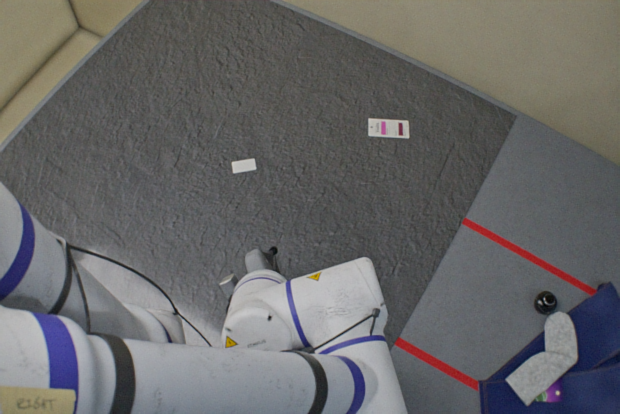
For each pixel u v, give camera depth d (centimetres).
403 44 166.1
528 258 130.3
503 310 124.6
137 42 158.6
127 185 137.5
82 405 40.6
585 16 124.4
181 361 51.5
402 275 128.0
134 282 126.5
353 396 70.4
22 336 38.7
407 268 128.8
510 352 120.3
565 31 131.2
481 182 138.9
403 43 165.8
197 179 138.4
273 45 157.8
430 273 128.3
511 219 134.8
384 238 132.0
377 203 136.0
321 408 65.3
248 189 137.3
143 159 140.8
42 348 39.4
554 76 144.6
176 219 133.6
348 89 151.0
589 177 140.5
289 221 133.7
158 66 154.4
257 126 145.4
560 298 125.9
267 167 140.0
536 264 129.6
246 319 79.5
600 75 135.4
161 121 146.0
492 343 121.3
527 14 133.7
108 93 150.3
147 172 139.2
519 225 134.1
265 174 139.2
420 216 134.6
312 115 147.1
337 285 80.9
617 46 125.5
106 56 156.4
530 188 138.7
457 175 139.7
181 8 164.8
